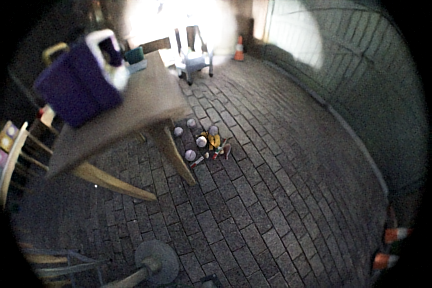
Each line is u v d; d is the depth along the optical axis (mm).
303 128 964
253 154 834
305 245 450
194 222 599
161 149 309
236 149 859
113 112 210
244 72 1569
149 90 243
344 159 752
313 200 608
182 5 1030
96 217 544
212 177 756
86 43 89
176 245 518
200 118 1038
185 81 1439
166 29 982
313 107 1159
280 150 843
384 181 449
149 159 829
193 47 1714
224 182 732
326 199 591
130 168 784
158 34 992
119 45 1045
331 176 682
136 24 920
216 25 1489
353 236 355
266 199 655
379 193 444
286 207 613
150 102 216
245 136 922
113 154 852
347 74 714
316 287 235
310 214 559
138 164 808
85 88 147
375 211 369
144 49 1372
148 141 918
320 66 1019
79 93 141
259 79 1457
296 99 1232
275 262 431
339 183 636
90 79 140
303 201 618
